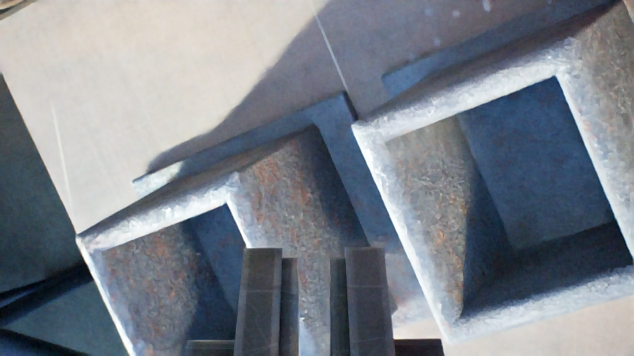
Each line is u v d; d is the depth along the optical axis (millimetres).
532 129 530
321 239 554
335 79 577
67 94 647
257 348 145
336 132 577
